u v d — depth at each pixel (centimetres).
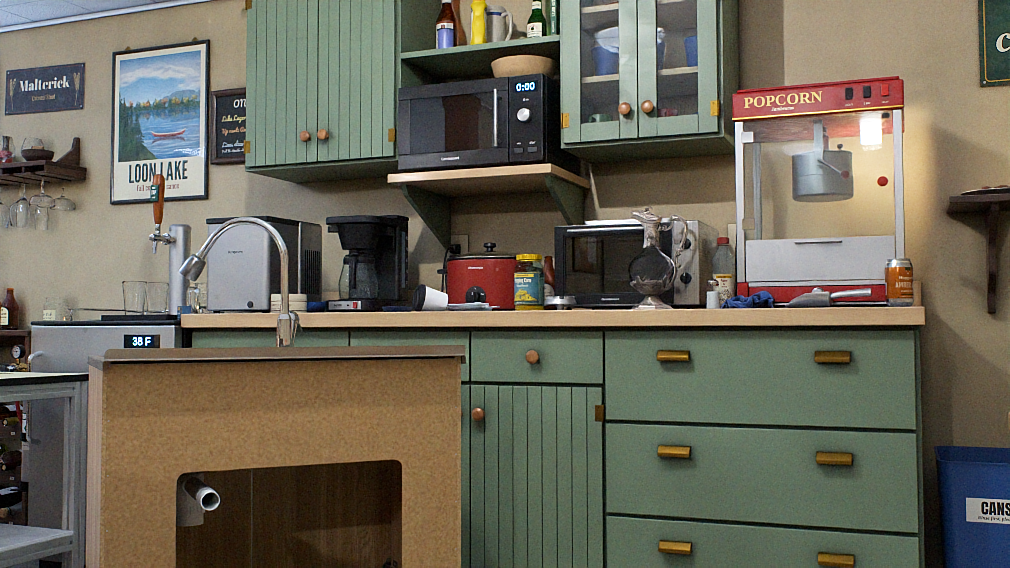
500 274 320.4
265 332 314.7
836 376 251.1
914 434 243.8
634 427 269.6
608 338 273.3
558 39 313.3
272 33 351.0
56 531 310.8
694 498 262.9
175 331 321.2
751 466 257.8
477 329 289.9
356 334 302.5
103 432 204.0
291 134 346.3
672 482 265.2
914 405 244.1
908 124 303.6
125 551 204.8
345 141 338.1
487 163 312.3
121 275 413.6
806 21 316.0
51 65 432.8
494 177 312.7
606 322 270.3
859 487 247.9
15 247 436.0
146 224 409.9
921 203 301.2
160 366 209.4
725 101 296.3
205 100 399.6
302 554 265.9
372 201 371.2
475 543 285.2
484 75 356.5
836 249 265.8
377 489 275.7
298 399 221.8
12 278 435.9
